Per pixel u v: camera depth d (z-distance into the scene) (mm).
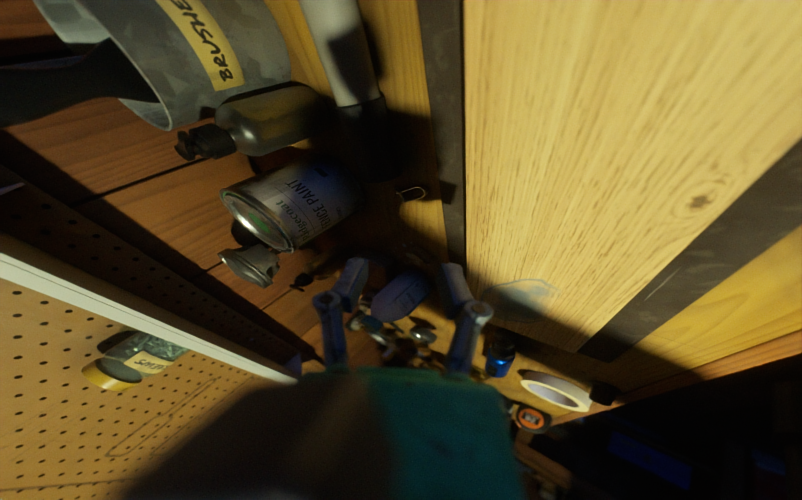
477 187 203
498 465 74
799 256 148
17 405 322
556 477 1668
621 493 1962
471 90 152
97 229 304
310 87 239
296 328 671
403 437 79
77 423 378
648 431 2210
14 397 316
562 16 111
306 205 274
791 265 153
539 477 1726
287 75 236
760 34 90
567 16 110
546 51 122
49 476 382
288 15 196
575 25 111
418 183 262
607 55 113
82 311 327
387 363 1257
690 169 128
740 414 1458
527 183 179
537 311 291
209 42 182
